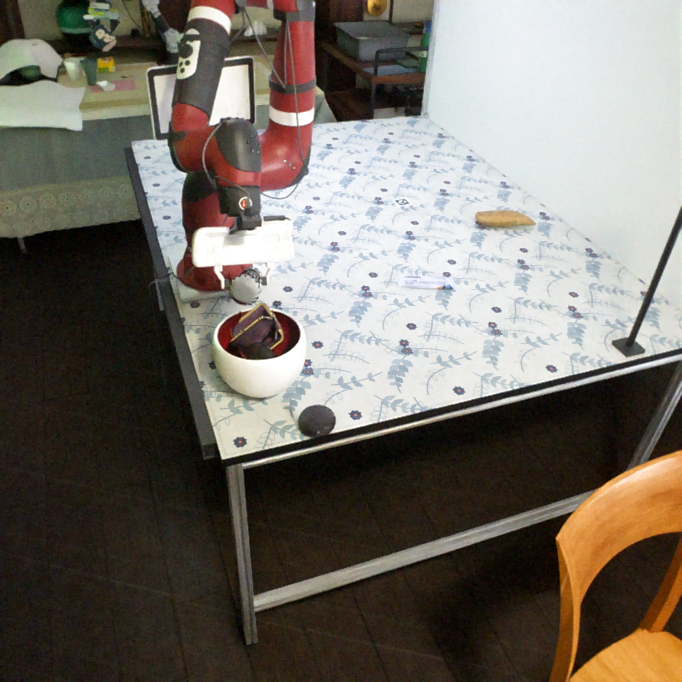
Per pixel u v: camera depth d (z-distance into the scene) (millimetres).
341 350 1533
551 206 2168
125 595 1884
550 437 2469
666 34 1597
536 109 2143
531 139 2200
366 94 4148
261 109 3278
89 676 1693
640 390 2706
